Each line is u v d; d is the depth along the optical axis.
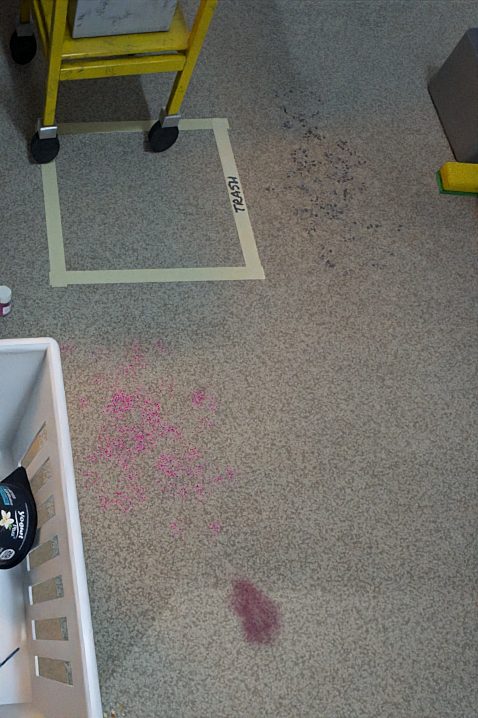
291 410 1.000
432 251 1.114
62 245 1.100
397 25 1.316
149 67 0.990
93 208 1.132
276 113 1.222
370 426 0.993
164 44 0.968
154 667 0.860
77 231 1.113
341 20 1.318
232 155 1.181
